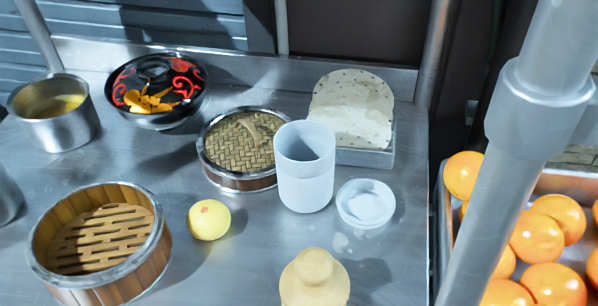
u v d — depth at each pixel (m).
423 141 0.706
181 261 0.575
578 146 0.814
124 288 0.520
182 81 0.682
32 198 0.642
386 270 0.565
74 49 0.797
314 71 0.752
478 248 0.269
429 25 0.664
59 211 0.566
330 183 0.597
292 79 0.769
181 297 0.545
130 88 0.671
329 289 0.507
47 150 0.691
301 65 0.748
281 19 0.717
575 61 0.182
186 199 0.638
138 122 0.672
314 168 0.554
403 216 0.616
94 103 0.768
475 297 0.304
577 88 0.193
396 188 0.647
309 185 0.573
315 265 0.484
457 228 0.674
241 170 0.628
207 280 0.558
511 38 0.629
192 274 0.564
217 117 0.690
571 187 0.673
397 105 0.760
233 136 0.664
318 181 0.573
